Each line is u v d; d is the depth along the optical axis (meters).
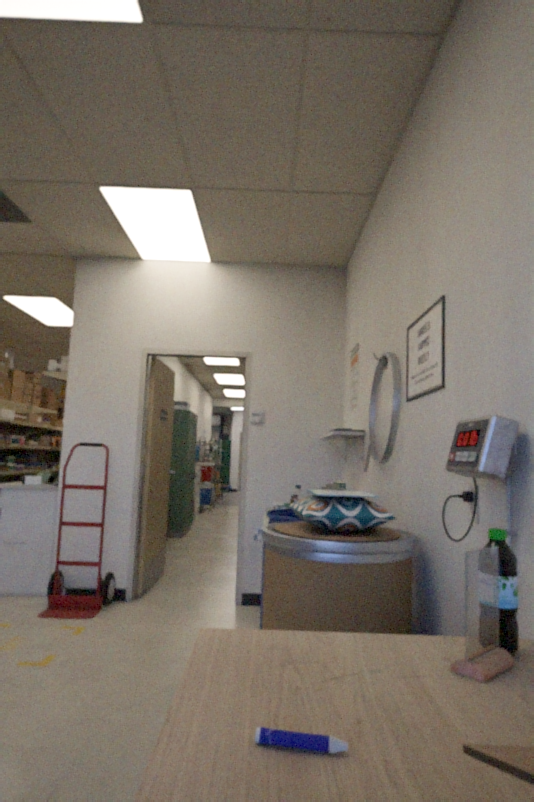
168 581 4.806
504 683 0.752
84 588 3.983
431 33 1.997
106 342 4.326
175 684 2.658
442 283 1.931
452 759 0.553
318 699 0.680
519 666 0.818
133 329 4.340
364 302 3.527
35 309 6.115
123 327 4.341
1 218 3.743
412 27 1.973
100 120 2.594
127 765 1.954
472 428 1.351
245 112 2.495
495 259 1.480
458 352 1.741
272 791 0.489
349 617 1.732
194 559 5.866
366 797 0.485
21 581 4.155
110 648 3.112
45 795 1.767
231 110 2.484
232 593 4.468
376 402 3.017
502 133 1.465
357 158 2.841
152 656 3.014
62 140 2.777
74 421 4.253
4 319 6.676
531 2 1.324
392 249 2.760
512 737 0.603
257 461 4.232
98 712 2.343
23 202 3.486
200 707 0.647
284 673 0.758
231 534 7.856
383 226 3.008
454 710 0.664
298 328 4.355
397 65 2.165
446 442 1.824
